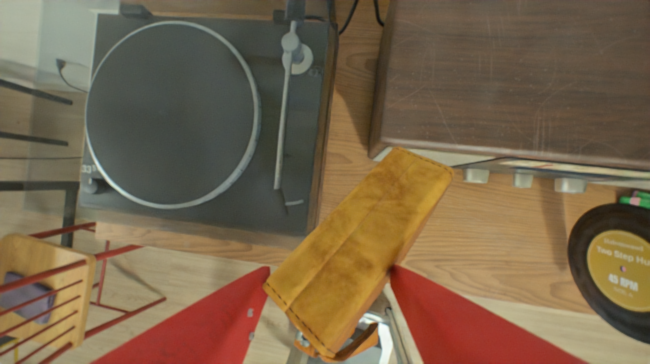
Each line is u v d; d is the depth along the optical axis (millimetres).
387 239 119
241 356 84
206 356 63
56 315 973
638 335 318
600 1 243
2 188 1057
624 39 241
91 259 966
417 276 109
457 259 443
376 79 426
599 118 243
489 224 437
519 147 251
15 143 1528
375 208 128
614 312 347
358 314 132
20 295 959
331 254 116
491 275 436
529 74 250
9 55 1045
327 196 469
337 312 103
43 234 1102
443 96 260
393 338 1047
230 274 1371
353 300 106
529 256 429
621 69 241
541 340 63
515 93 252
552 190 425
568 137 246
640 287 315
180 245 502
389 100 266
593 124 244
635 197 405
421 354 85
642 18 239
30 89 1284
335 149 467
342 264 113
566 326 1182
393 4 282
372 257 115
